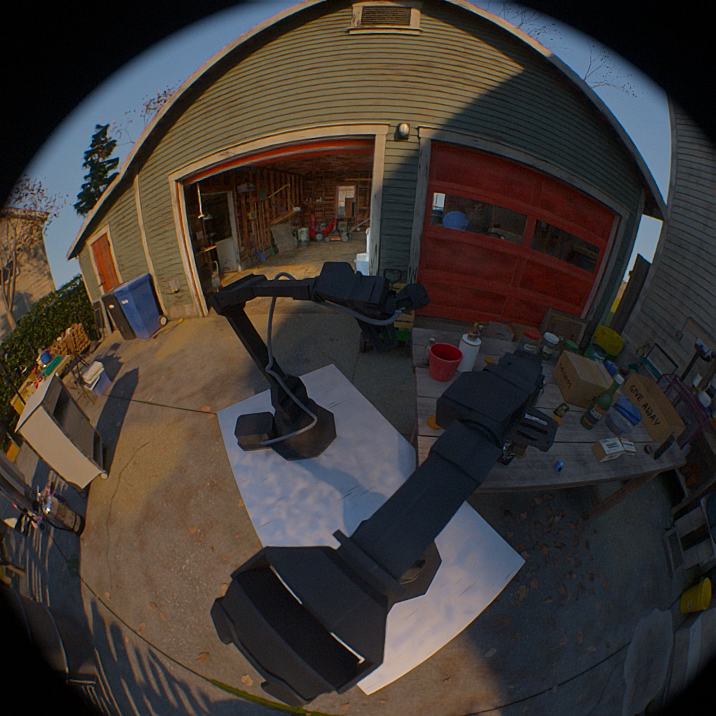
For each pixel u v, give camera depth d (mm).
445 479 156
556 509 1209
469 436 172
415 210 1919
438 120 1169
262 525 484
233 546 1001
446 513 141
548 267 2217
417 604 382
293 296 364
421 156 1486
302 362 2134
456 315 2877
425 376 798
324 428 693
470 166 1572
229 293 363
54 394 618
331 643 94
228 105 827
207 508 1124
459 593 395
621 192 1086
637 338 1980
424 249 2328
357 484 585
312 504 538
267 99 898
